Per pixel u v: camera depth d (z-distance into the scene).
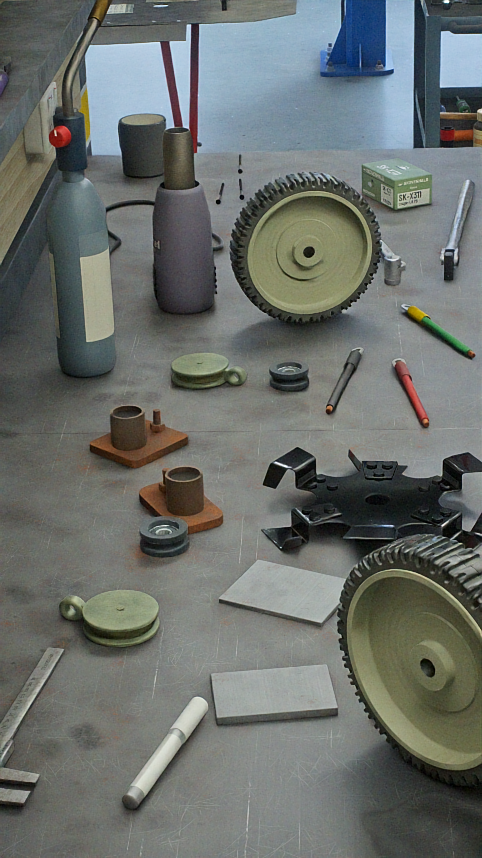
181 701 1.527
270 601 1.669
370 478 1.866
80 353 2.183
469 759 1.372
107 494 1.900
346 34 7.474
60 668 1.583
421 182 2.785
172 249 2.349
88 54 8.015
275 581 1.703
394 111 6.882
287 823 1.366
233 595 1.682
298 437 2.016
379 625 1.428
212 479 1.924
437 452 1.967
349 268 2.339
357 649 1.436
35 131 2.474
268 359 2.234
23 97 1.773
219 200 2.844
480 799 1.385
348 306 2.398
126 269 2.570
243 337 2.307
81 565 1.757
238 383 2.154
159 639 1.622
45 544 1.800
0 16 2.241
